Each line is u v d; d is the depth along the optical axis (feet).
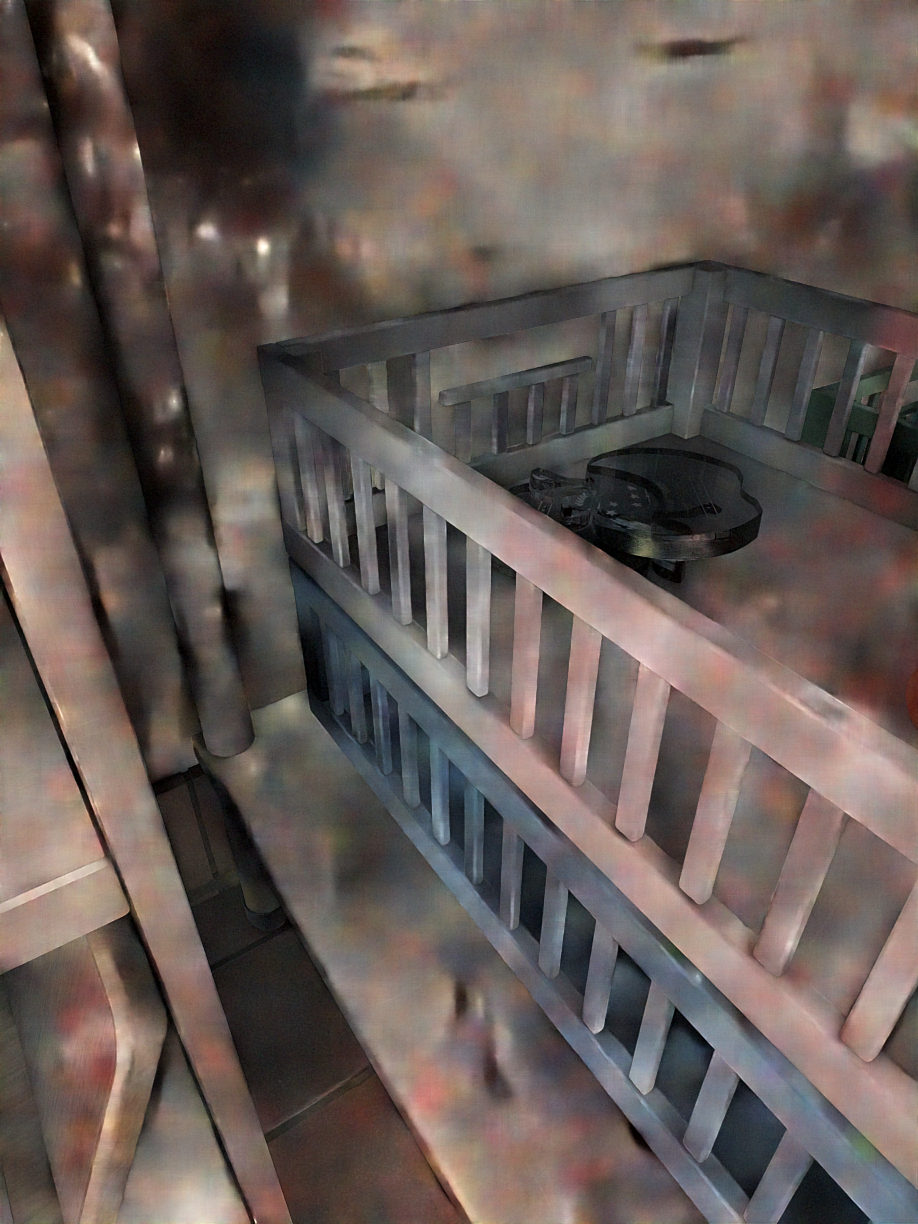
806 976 1.057
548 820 1.299
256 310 1.892
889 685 1.522
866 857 1.208
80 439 1.811
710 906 1.044
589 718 1.131
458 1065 1.473
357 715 1.916
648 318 2.594
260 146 1.729
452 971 1.620
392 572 1.479
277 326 1.938
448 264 2.110
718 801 0.941
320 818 1.932
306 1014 2.324
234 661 1.968
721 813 0.945
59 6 1.205
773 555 1.892
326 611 1.830
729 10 2.211
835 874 1.184
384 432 1.312
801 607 1.725
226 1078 1.194
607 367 2.196
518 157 2.075
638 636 0.952
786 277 2.868
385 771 1.881
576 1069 1.467
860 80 2.610
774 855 1.212
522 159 2.083
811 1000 0.942
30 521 0.663
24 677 1.121
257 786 2.012
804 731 0.791
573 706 1.129
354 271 1.979
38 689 1.101
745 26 2.265
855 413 2.709
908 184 2.999
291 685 2.498
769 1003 0.975
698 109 2.313
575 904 1.714
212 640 1.890
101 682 0.769
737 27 2.252
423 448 1.252
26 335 1.655
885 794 0.736
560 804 1.236
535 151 2.093
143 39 1.527
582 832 1.209
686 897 1.055
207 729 2.047
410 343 1.808
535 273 2.273
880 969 0.819
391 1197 1.960
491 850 1.826
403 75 1.821
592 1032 1.409
